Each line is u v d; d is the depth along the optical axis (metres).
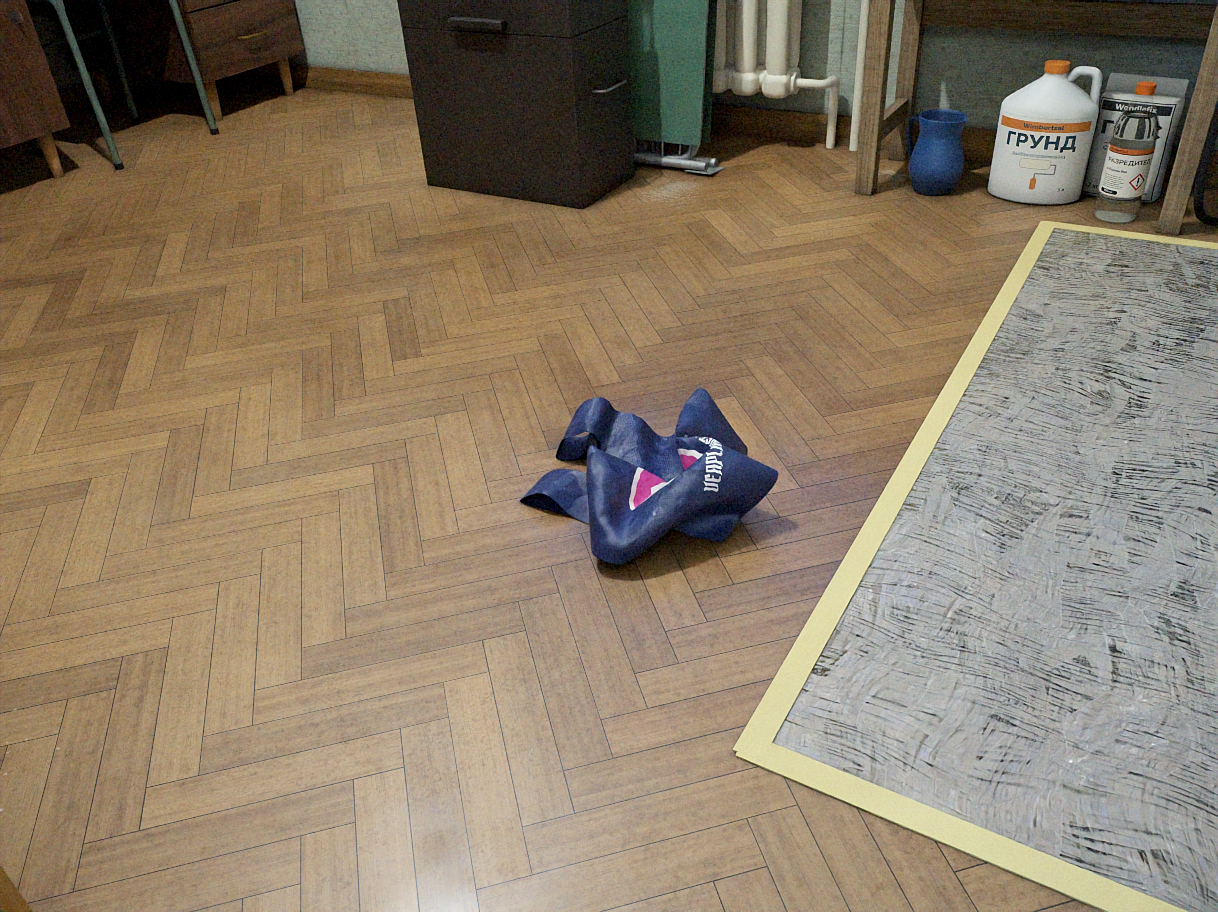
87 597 1.210
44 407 1.608
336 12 3.082
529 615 1.135
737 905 0.830
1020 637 1.058
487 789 0.942
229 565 1.244
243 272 2.022
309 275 1.988
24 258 2.163
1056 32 2.102
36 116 2.496
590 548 1.228
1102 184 1.940
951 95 2.275
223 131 2.913
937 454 1.345
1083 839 0.858
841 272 1.845
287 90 3.210
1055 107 1.946
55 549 1.293
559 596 1.159
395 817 0.922
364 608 1.162
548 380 1.579
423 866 0.878
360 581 1.203
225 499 1.363
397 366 1.649
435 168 2.359
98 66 3.111
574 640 1.098
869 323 1.671
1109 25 1.984
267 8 3.004
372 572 1.215
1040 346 1.570
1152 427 1.366
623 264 1.937
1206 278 1.730
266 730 1.019
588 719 1.004
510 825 0.908
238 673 1.088
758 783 0.928
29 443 1.518
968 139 2.292
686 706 1.010
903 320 1.673
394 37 3.015
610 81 2.163
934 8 2.133
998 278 1.783
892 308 1.712
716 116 2.587
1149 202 2.027
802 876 0.848
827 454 1.363
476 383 1.586
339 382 1.616
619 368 1.597
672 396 1.515
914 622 1.088
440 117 2.271
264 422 1.526
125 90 2.996
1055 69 1.941
